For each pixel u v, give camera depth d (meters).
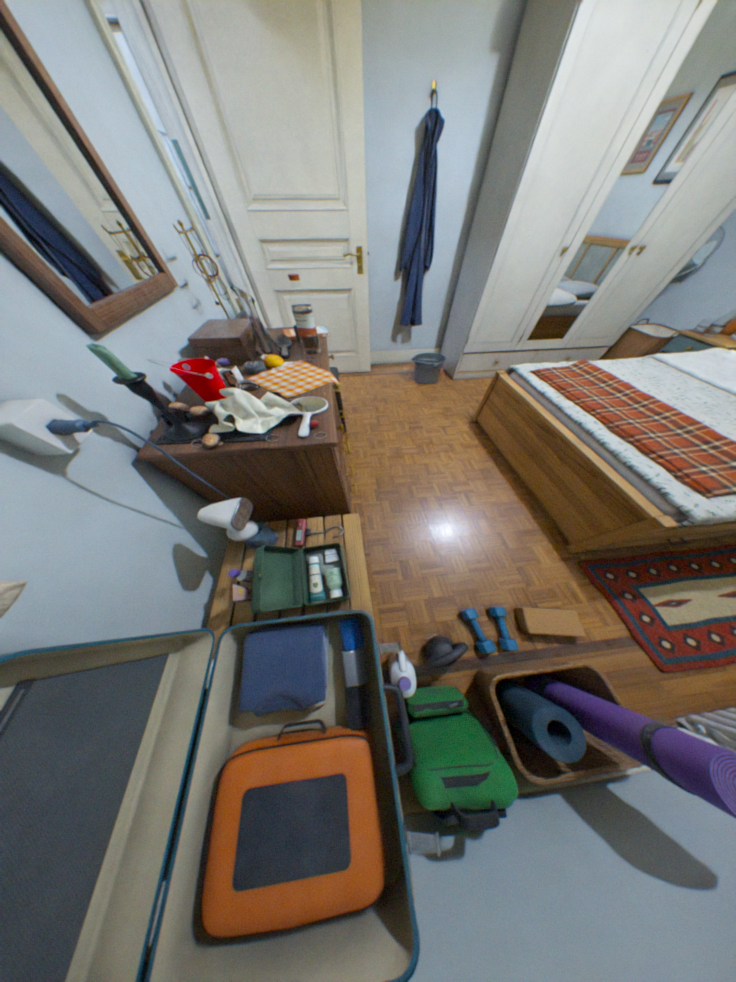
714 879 0.434
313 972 0.330
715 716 0.723
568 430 1.218
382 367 2.715
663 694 0.911
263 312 2.070
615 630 1.047
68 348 0.491
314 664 0.559
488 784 0.541
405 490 1.557
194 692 0.495
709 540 1.323
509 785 0.543
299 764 0.463
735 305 1.904
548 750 0.606
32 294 0.446
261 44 1.086
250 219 1.557
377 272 2.024
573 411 1.237
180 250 0.939
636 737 0.529
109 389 0.564
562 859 0.495
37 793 0.319
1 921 0.274
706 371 1.473
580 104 1.148
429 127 1.379
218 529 0.900
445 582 1.180
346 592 0.742
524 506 1.473
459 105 1.379
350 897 0.375
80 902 0.327
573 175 1.345
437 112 1.366
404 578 1.193
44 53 0.537
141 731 0.439
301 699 0.532
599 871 0.467
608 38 1.015
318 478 0.784
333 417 0.682
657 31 1.014
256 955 0.353
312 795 0.437
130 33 1.824
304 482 0.797
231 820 0.421
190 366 0.685
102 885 0.352
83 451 0.489
